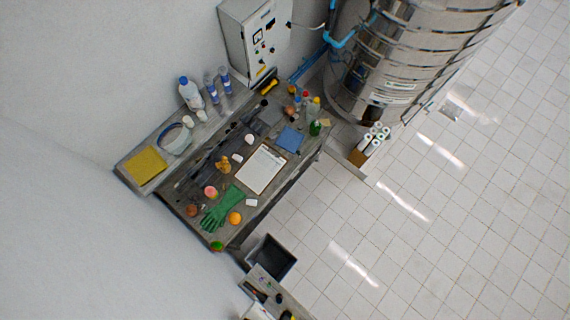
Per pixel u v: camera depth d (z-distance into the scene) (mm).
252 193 1842
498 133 2941
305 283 2451
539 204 2700
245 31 1265
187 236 1553
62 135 1081
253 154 1926
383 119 2337
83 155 1226
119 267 619
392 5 1419
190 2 1147
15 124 886
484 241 2583
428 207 2680
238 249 2446
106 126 1222
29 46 810
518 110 3033
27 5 747
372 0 1491
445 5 1300
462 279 2475
